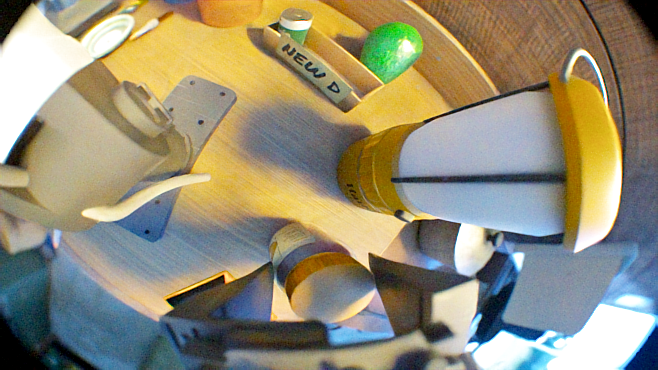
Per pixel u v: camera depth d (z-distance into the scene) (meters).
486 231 0.254
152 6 0.113
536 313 0.190
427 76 0.260
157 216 0.140
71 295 0.426
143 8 0.108
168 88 0.148
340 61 0.192
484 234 0.252
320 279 0.096
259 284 0.091
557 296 0.177
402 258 0.322
